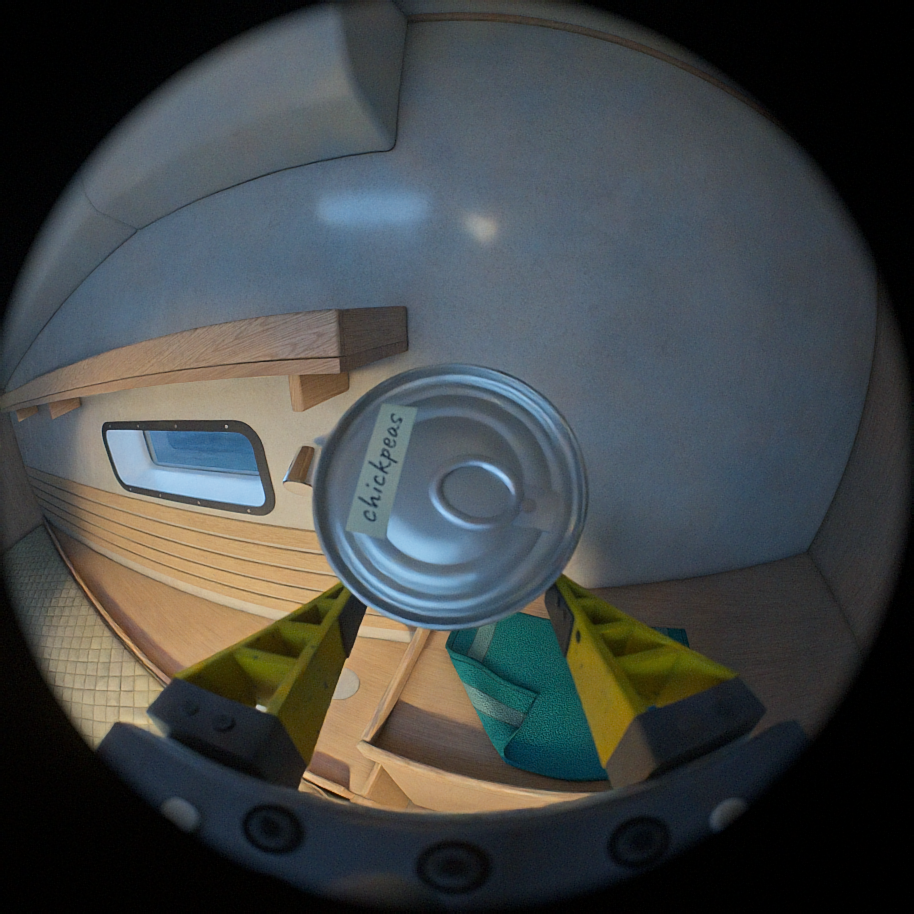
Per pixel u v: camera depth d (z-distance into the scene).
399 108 0.276
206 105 0.161
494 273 0.377
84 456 0.547
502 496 0.086
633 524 0.522
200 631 0.608
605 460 0.474
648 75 0.201
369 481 0.091
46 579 0.496
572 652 0.077
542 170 0.311
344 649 0.082
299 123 0.233
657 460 0.470
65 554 0.621
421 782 0.343
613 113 0.254
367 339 0.324
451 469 0.089
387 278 0.385
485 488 0.088
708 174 0.270
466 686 0.394
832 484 0.466
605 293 0.375
